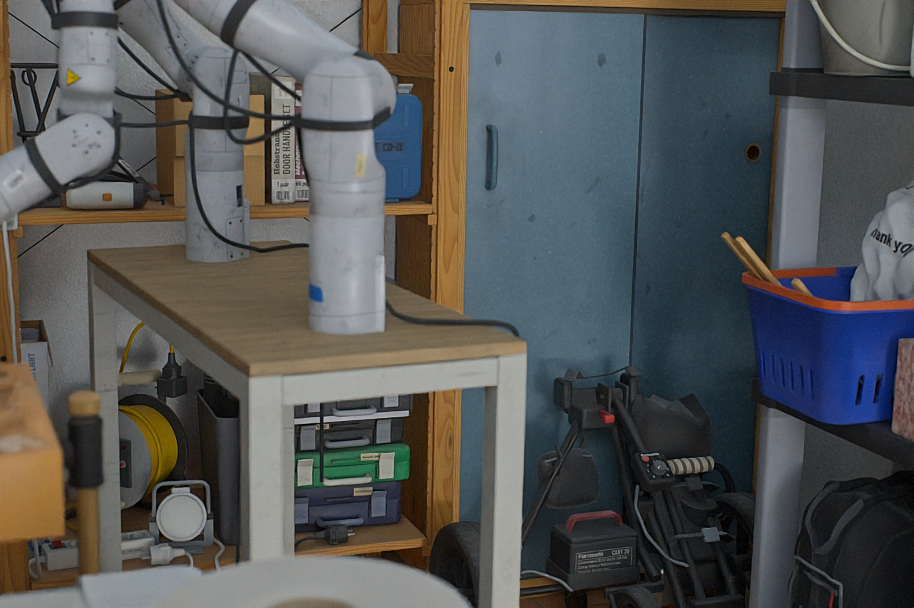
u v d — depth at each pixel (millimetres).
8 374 1559
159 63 2222
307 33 1754
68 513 2993
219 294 1975
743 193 3224
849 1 2278
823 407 2321
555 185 3037
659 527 2900
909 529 2418
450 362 1681
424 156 3127
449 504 2943
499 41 2934
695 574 2832
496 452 1728
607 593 2796
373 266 1734
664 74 3100
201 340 1744
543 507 3168
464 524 2775
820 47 2496
